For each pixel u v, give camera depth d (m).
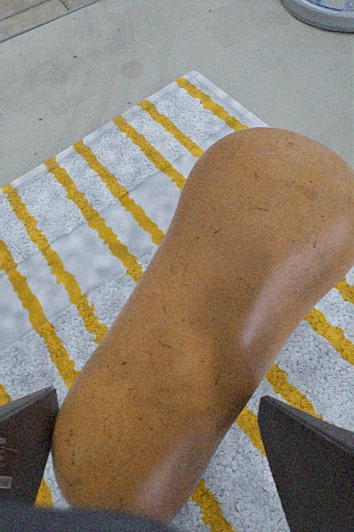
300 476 0.092
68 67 0.310
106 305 0.203
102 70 0.303
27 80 0.308
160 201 0.231
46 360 0.193
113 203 0.234
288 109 0.258
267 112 0.259
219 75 0.283
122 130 0.263
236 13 0.316
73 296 0.208
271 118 0.256
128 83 0.291
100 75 0.300
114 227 0.226
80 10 0.347
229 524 0.152
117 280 0.209
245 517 0.152
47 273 0.217
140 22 0.327
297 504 0.094
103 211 0.232
